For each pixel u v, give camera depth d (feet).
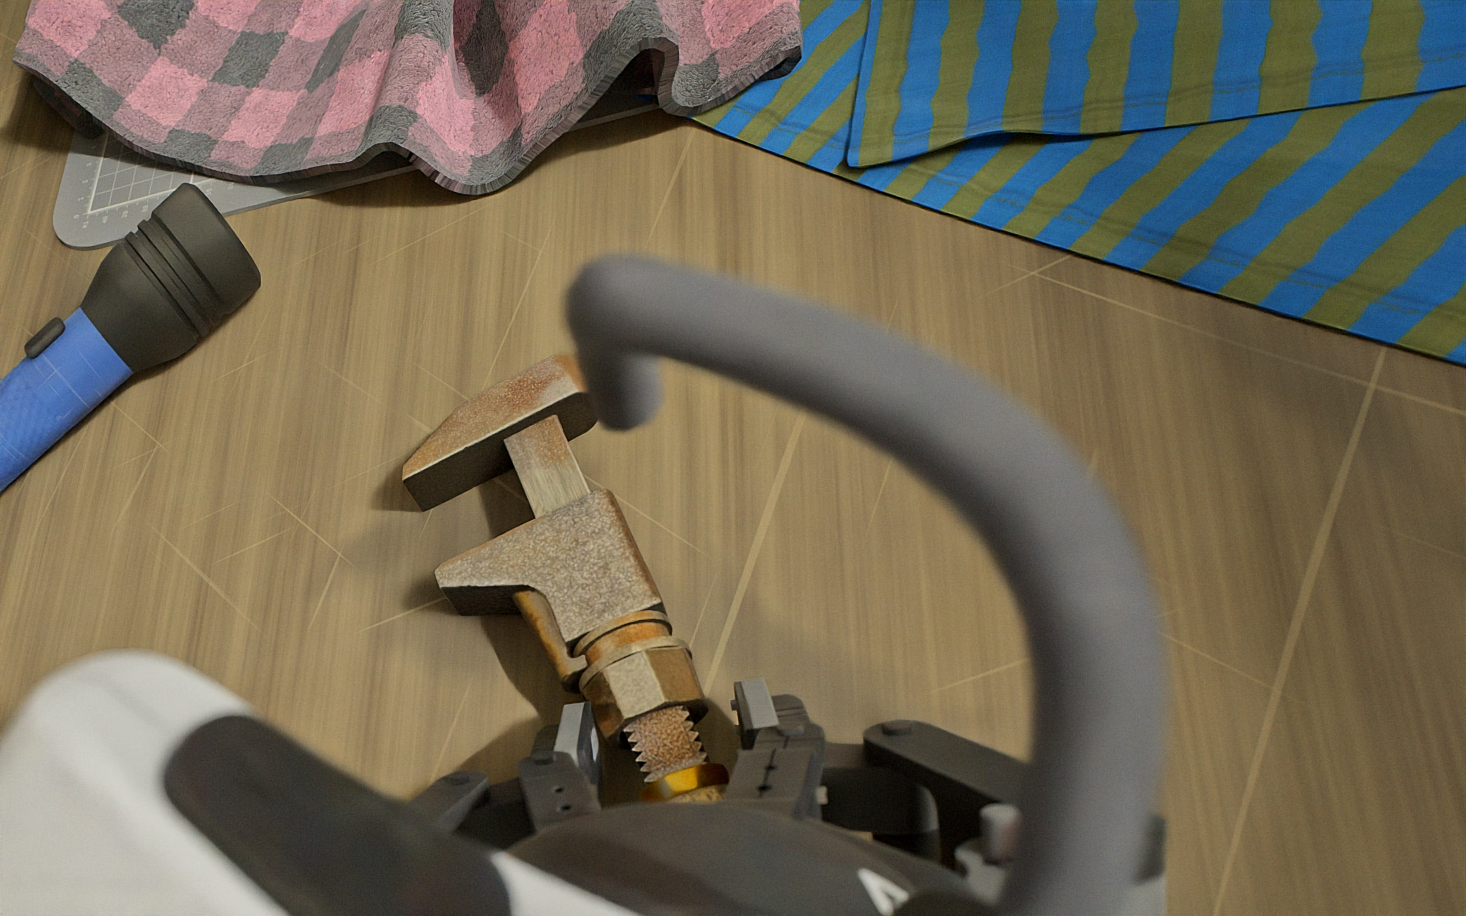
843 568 0.857
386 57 1.175
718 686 0.866
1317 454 0.753
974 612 0.805
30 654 1.196
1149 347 0.822
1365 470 0.739
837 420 0.236
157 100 1.404
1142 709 0.216
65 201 1.462
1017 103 0.930
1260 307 0.799
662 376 0.988
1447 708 0.677
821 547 0.871
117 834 0.237
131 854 0.235
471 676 0.961
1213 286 0.815
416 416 1.090
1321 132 0.825
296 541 1.097
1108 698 0.217
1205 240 0.830
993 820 0.512
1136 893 0.472
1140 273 0.844
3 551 1.274
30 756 0.251
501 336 1.081
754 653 0.863
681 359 0.253
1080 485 0.213
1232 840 0.695
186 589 1.135
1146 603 0.213
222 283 1.164
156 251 1.147
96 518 1.228
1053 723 0.226
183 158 1.354
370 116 1.168
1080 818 0.226
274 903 0.229
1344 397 0.759
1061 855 0.231
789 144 1.015
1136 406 0.810
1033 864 0.236
